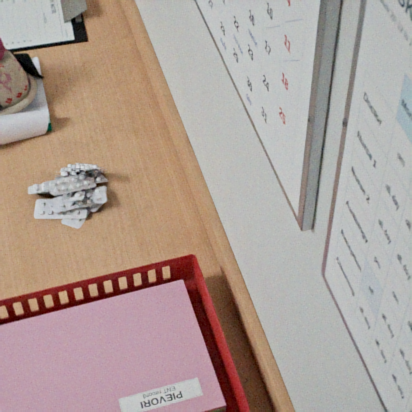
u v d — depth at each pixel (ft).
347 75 2.415
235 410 4.211
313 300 3.279
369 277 2.469
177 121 5.246
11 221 5.012
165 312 4.472
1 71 5.341
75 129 5.492
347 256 2.618
